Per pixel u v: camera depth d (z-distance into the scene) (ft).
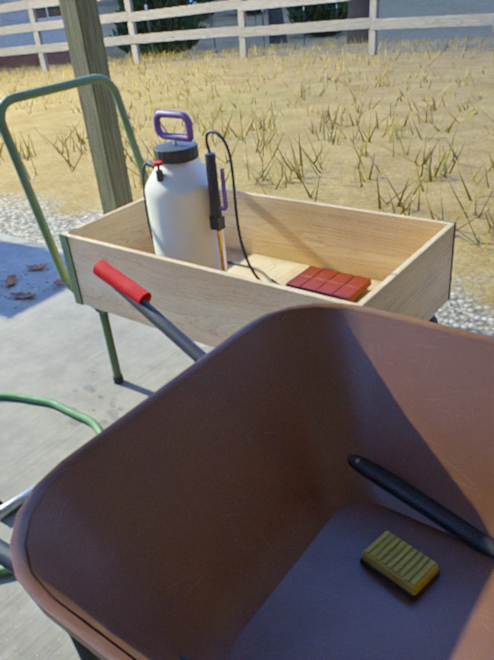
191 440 2.635
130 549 2.340
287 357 3.080
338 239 5.435
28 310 7.620
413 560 2.628
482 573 2.636
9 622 3.897
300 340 3.110
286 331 3.094
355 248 5.371
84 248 5.215
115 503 2.351
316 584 2.663
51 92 5.612
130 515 2.379
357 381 3.081
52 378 6.260
